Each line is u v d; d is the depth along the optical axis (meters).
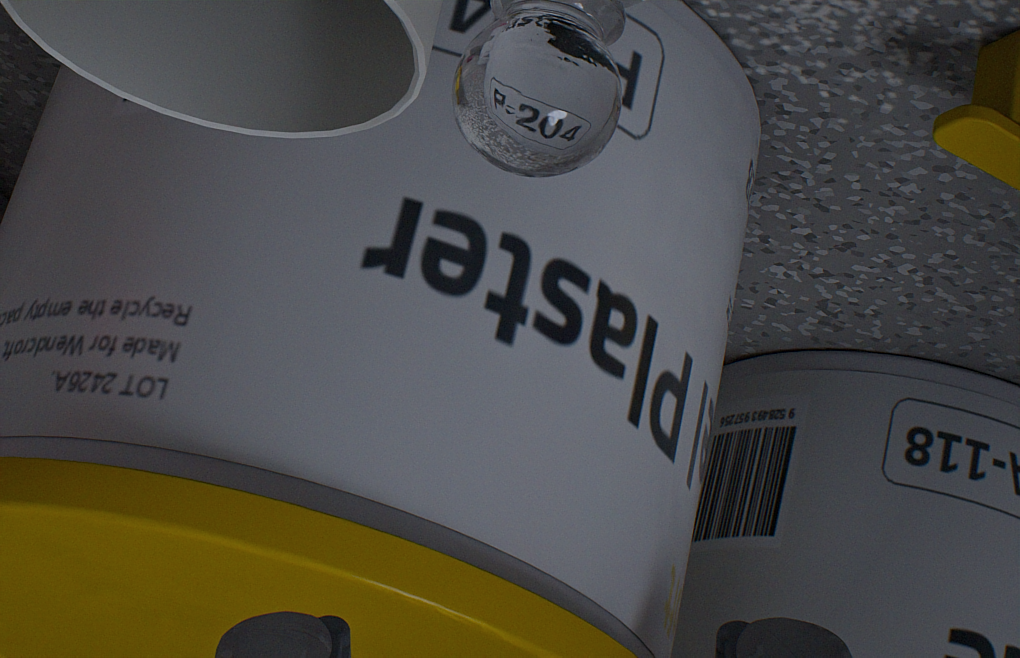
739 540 0.547
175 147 0.421
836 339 0.557
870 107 0.464
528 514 0.394
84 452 0.394
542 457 0.399
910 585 0.526
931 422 0.544
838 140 0.478
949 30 0.434
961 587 0.526
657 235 0.429
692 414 0.435
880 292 0.530
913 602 0.524
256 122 0.356
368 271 0.402
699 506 0.563
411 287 0.401
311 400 0.391
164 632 0.439
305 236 0.405
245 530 0.376
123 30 0.358
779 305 0.549
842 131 0.475
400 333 0.397
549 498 0.398
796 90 0.466
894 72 0.451
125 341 0.403
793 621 0.242
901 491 0.537
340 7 0.360
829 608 0.527
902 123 0.466
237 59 0.361
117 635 0.450
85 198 0.427
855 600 0.526
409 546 0.379
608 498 0.407
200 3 0.364
